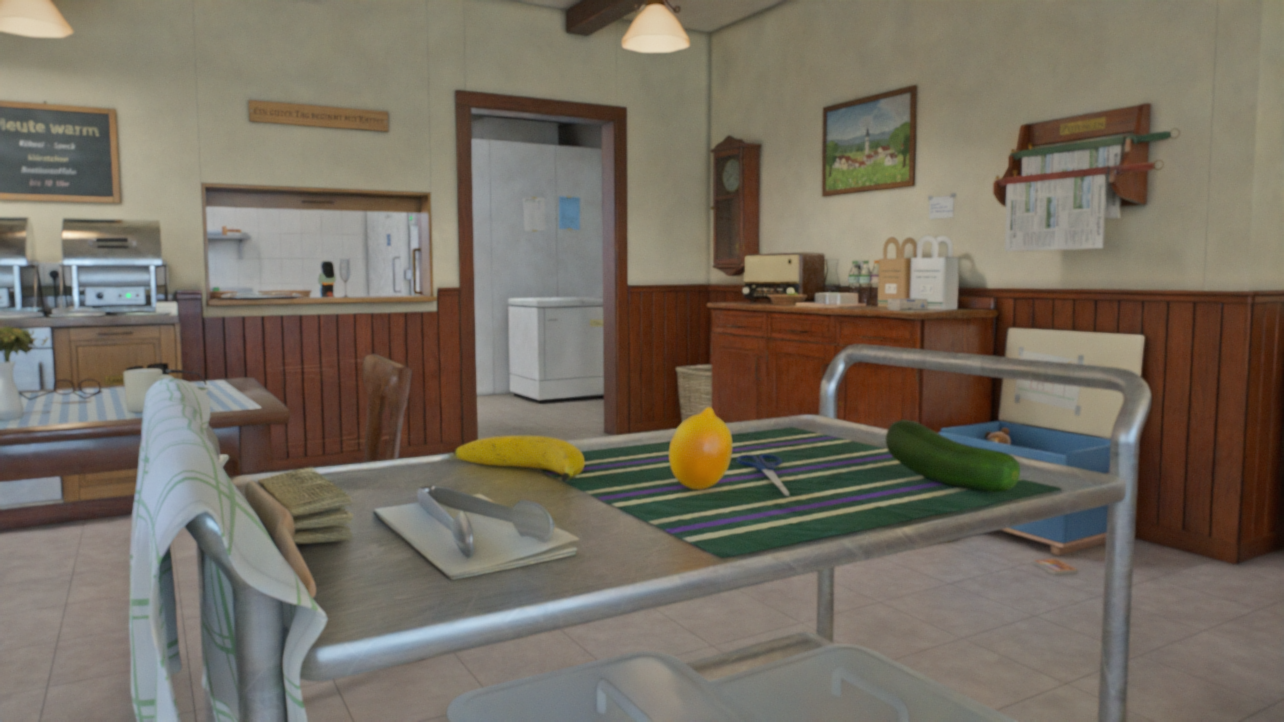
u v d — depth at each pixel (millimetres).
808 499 808
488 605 556
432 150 5023
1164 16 3306
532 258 7901
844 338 4173
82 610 2785
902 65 4443
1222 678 2277
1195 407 3261
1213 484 3225
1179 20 3259
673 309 5895
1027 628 2610
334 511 697
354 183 4822
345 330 4839
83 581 3051
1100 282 3581
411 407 5055
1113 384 891
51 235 4146
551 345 7215
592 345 7404
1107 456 3345
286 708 478
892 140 4509
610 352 5764
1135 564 3176
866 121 4662
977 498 810
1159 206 3358
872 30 4610
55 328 3663
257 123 4556
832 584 1250
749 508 777
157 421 585
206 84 4425
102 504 3857
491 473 927
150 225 3991
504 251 7763
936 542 709
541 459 922
